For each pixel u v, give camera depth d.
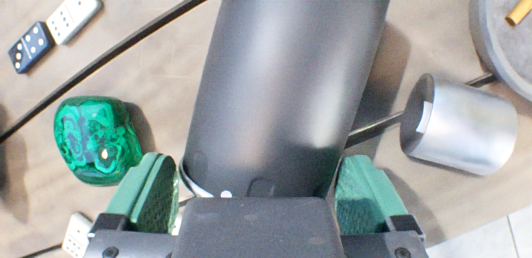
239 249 0.051
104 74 0.204
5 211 0.258
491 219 0.180
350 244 0.079
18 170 0.242
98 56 0.200
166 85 0.197
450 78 0.167
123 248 0.073
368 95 0.178
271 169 0.116
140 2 0.187
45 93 0.216
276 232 0.055
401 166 0.183
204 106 0.125
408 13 0.163
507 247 0.908
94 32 0.197
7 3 0.205
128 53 0.197
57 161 0.229
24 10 0.204
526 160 0.168
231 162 0.118
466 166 0.141
